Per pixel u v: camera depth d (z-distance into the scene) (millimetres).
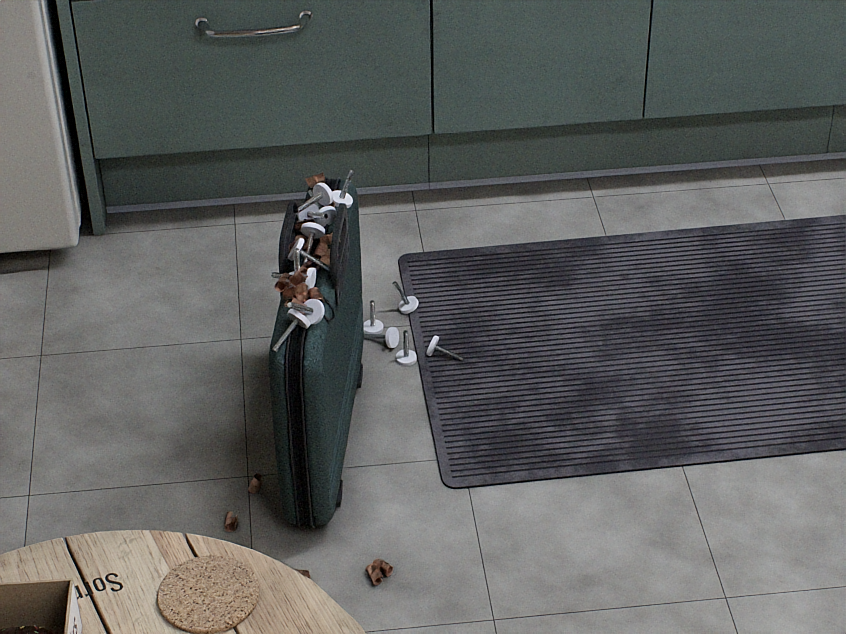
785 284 2785
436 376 2620
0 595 1670
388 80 2792
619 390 2589
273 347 2174
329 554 2347
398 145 2950
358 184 2990
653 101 2874
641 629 2239
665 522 2386
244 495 2436
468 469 2464
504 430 2526
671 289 2777
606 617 2256
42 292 2799
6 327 2731
